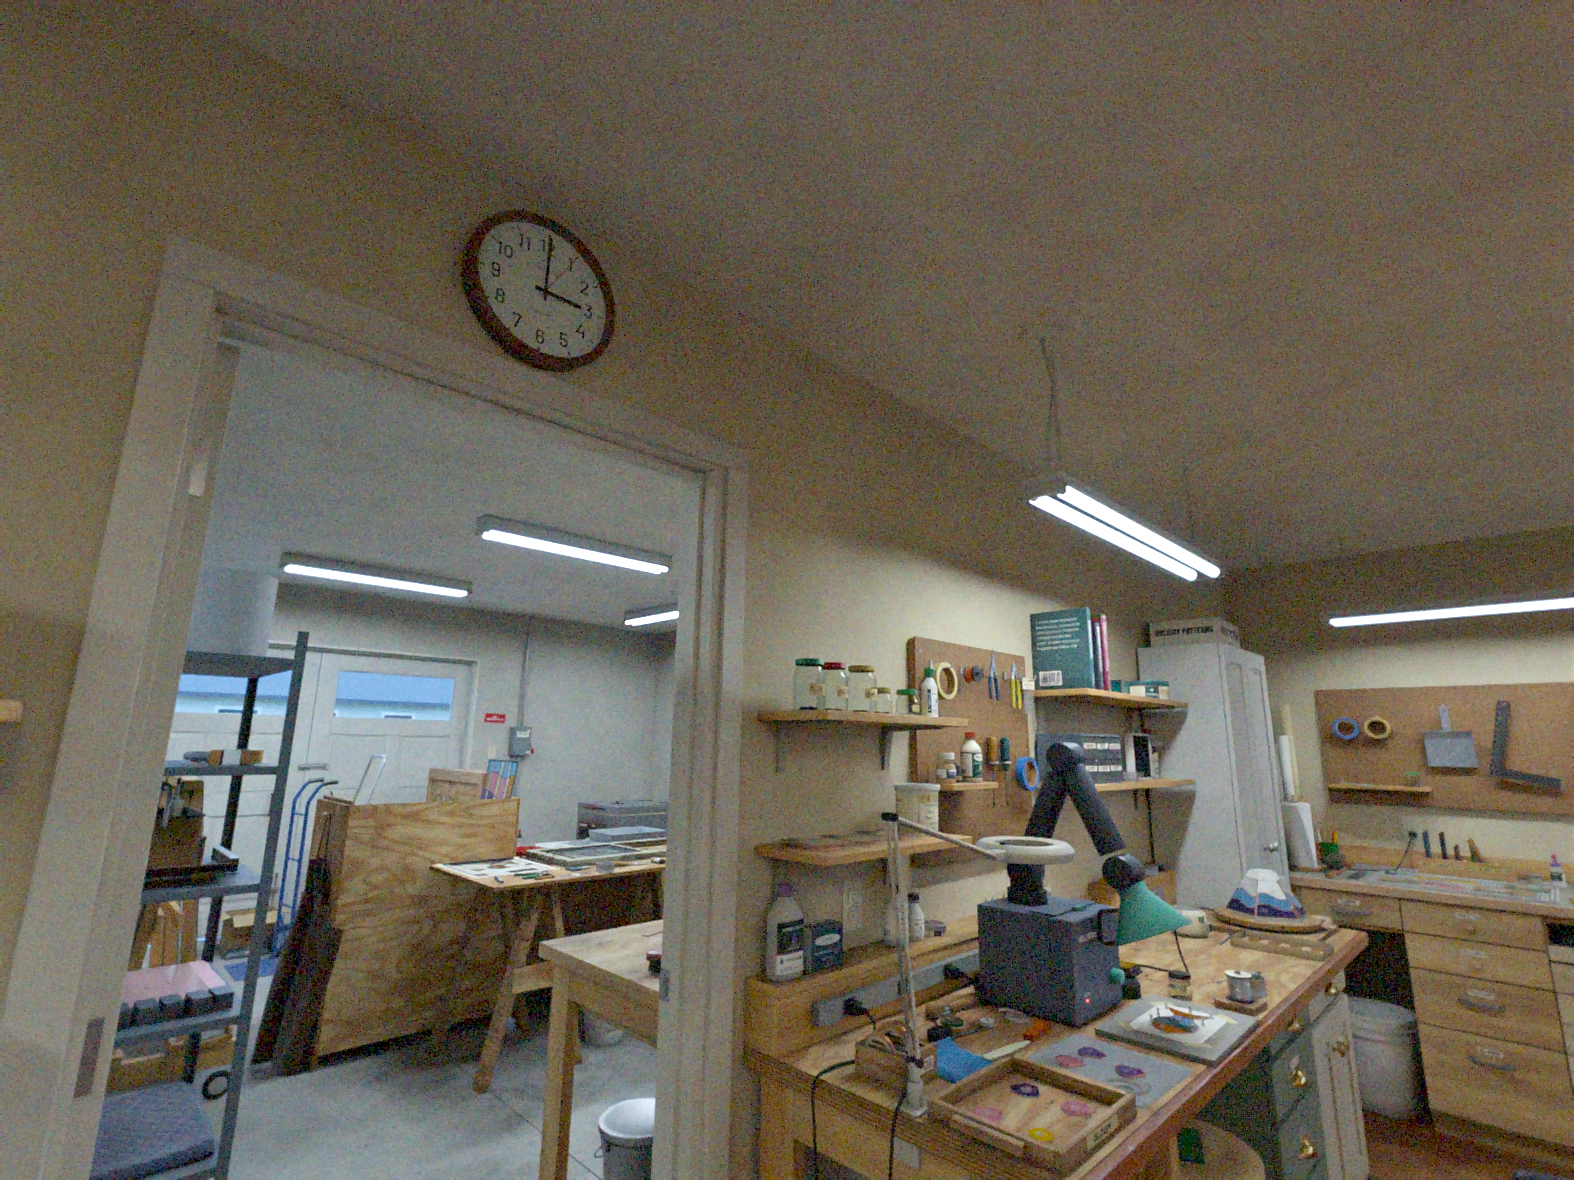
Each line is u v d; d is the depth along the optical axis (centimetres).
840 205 142.4
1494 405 219.5
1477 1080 278.5
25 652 86.3
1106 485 291.3
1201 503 310.8
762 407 179.4
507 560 497.1
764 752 164.7
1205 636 312.1
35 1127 80.9
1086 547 302.9
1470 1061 280.5
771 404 181.8
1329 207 140.8
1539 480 278.7
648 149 129.6
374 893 350.6
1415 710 358.4
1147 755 288.0
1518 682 336.6
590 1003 198.1
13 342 89.1
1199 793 296.7
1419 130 123.1
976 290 168.2
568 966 202.8
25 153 92.2
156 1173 227.2
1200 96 117.4
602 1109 295.9
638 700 796.0
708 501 166.2
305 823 478.9
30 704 86.0
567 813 722.2
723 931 148.6
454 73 115.4
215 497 374.9
